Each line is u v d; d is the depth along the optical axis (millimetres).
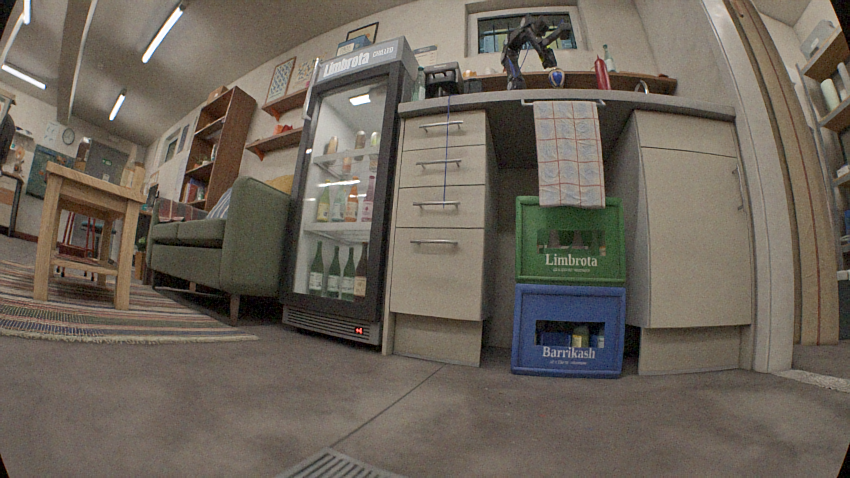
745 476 160
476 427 485
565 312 855
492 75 1434
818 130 596
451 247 1010
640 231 851
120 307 704
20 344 163
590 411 529
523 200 953
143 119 3291
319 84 1349
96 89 2190
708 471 212
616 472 290
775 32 782
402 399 610
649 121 805
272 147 2238
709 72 755
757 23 490
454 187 1039
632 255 927
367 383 694
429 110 1098
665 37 1074
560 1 1613
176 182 3099
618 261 805
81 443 134
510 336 1412
